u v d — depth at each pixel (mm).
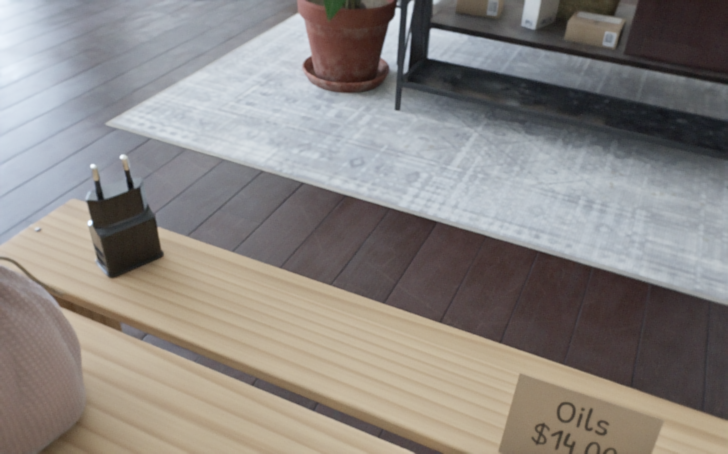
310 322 380
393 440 1138
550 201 1749
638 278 1511
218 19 2773
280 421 324
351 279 1473
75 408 301
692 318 1414
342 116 2096
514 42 2146
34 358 279
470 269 1517
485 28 2199
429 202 1723
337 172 1824
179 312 382
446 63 2217
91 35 2574
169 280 404
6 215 1614
